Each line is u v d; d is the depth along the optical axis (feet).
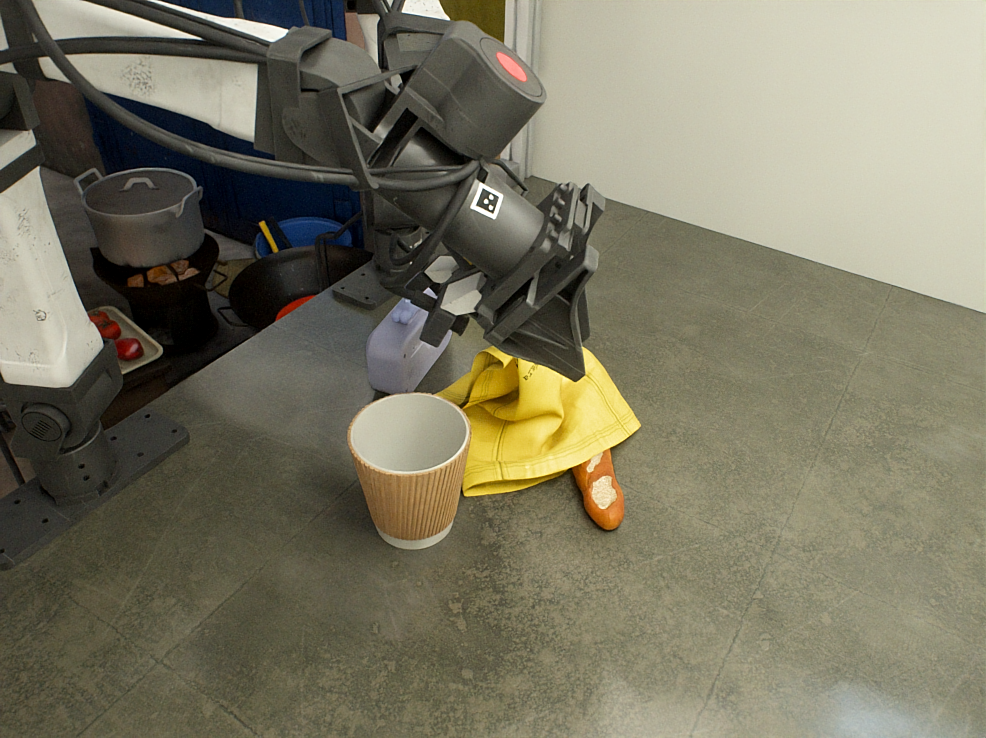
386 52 2.134
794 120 3.485
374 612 2.155
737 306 3.431
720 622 2.180
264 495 2.465
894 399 2.979
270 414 2.757
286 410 2.777
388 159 1.624
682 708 1.980
